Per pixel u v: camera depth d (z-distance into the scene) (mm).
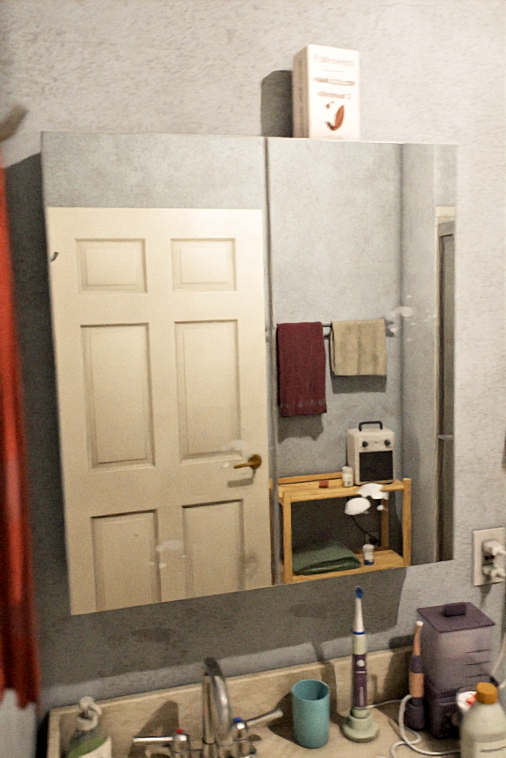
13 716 810
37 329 1070
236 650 1218
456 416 1287
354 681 1182
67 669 1140
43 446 1092
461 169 1235
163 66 1079
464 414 1291
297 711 1164
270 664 1239
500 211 1265
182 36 1082
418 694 1186
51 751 1028
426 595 1311
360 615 1176
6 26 1013
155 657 1179
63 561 1120
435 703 1165
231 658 1217
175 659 1189
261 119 1129
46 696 1136
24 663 449
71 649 1139
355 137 1095
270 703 1225
